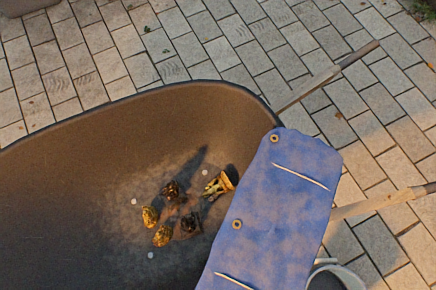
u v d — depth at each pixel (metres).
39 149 0.910
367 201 0.996
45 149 0.919
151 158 1.101
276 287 0.677
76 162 0.993
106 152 1.019
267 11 1.933
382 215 1.445
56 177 0.979
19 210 0.914
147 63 1.807
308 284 1.126
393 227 1.424
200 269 0.970
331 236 1.415
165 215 1.068
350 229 1.429
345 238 1.411
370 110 1.658
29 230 0.916
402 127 1.612
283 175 0.774
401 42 1.818
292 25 1.884
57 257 0.925
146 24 1.919
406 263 1.368
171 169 1.130
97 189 1.065
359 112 1.648
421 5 1.921
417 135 1.593
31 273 0.865
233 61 1.797
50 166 0.954
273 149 0.798
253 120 0.951
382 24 1.872
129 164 1.083
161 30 1.896
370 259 1.378
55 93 1.743
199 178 1.115
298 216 0.730
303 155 0.788
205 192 1.078
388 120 1.630
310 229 0.724
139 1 1.990
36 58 1.841
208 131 1.077
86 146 0.973
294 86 1.721
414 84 1.712
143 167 1.114
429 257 1.372
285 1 1.965
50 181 0.971
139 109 0.952
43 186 0.962
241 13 1.933
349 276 1.173
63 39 1.888
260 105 0.905
